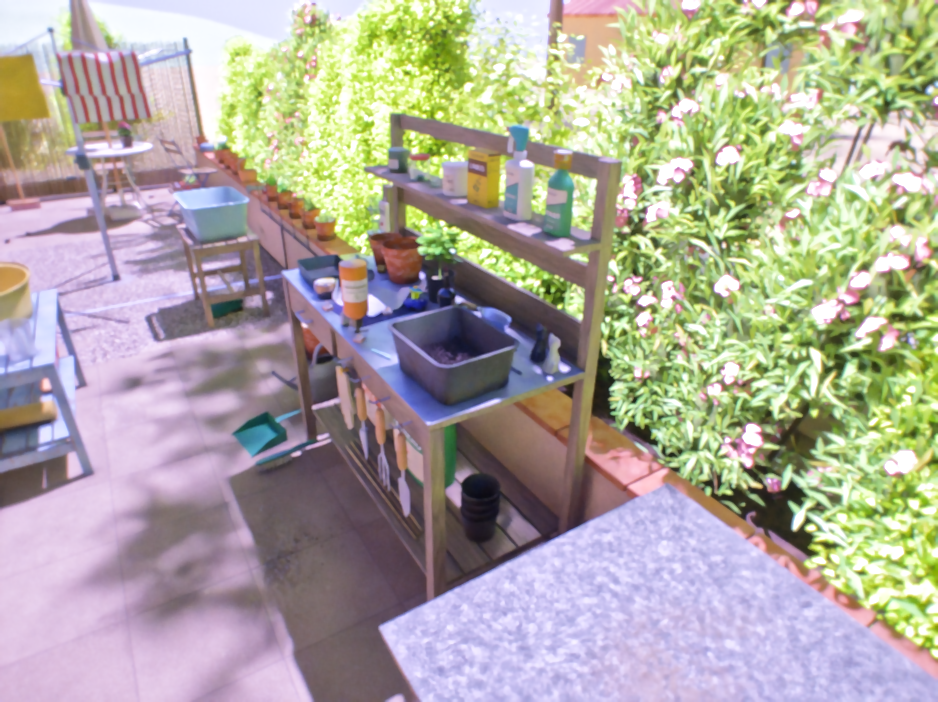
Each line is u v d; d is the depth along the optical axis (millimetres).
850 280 1574
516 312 1938
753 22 1824
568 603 1219
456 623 1173
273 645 1796
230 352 3499
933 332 1476
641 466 1823
